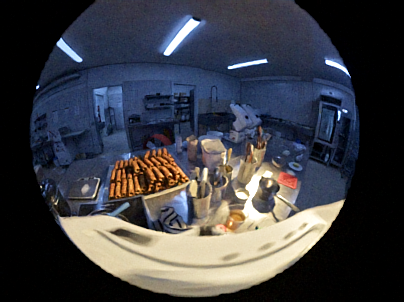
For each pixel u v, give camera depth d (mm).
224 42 1714
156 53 2206
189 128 5607
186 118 7225
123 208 285
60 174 1135
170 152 1190
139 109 3029
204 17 979
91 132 2349
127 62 2402
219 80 4272
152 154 875
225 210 489
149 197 568
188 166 932
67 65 954
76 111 1916
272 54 1739
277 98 3514
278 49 1420
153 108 3251
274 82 3449
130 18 751
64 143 1423
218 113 4256
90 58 1363
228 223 368
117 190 491
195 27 1253
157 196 586
